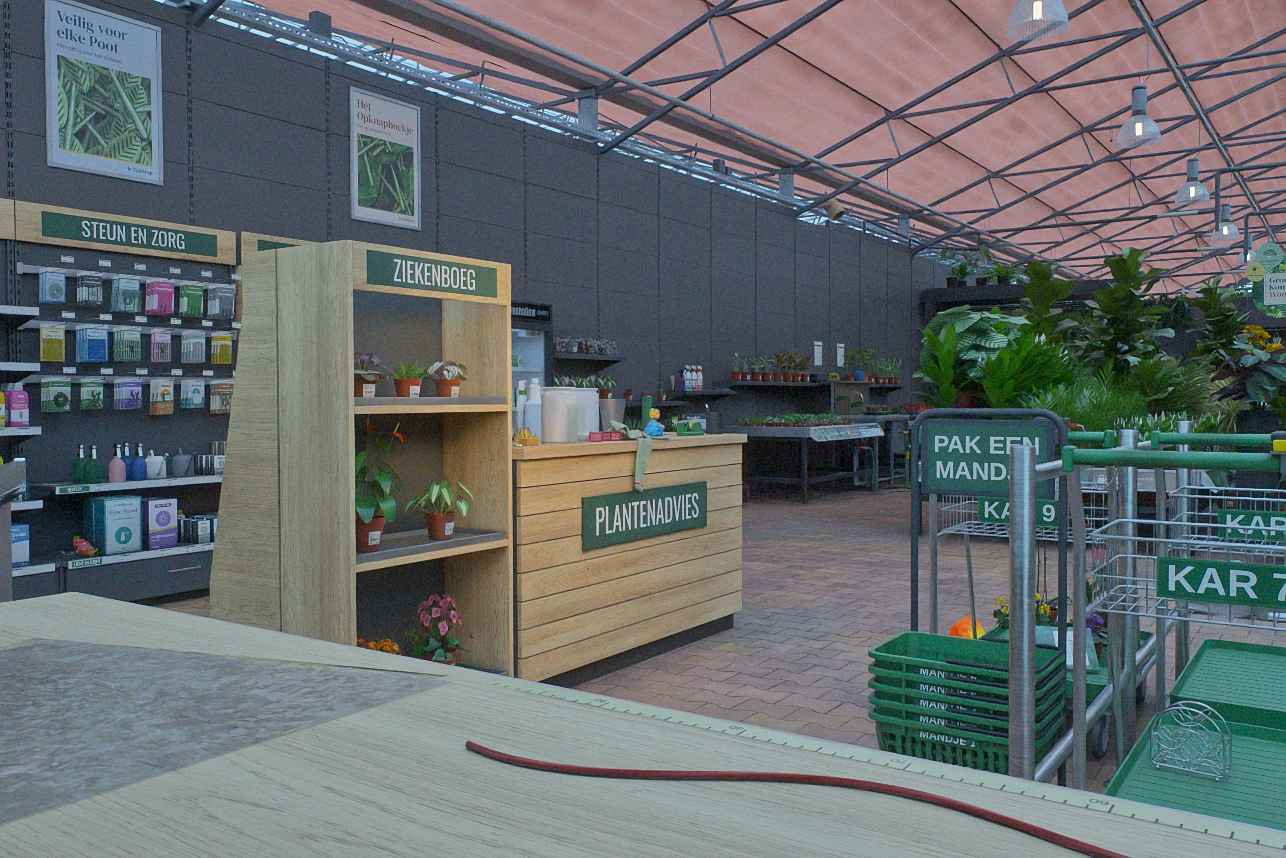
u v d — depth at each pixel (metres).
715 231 11.188
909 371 16.023
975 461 2.876
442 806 0.505
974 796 0.515
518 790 0.525
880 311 15.035
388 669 0.759
